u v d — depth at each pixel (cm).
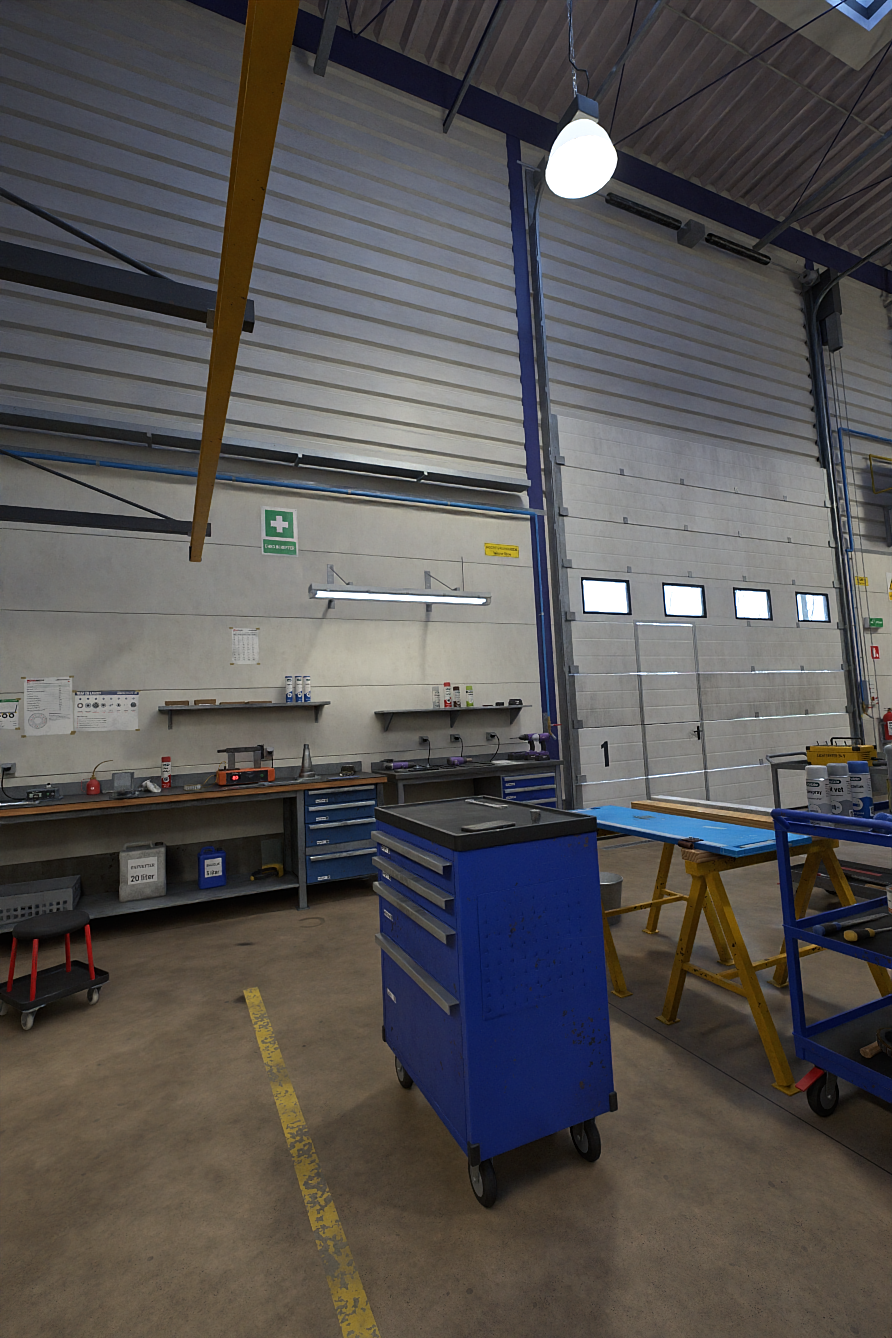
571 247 706.0
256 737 502.9
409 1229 156.2
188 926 413.4
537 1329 129.0
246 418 525.7
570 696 630.5
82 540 464.3
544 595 637.0
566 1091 169.4
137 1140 196.0
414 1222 158.3
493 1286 139.3
